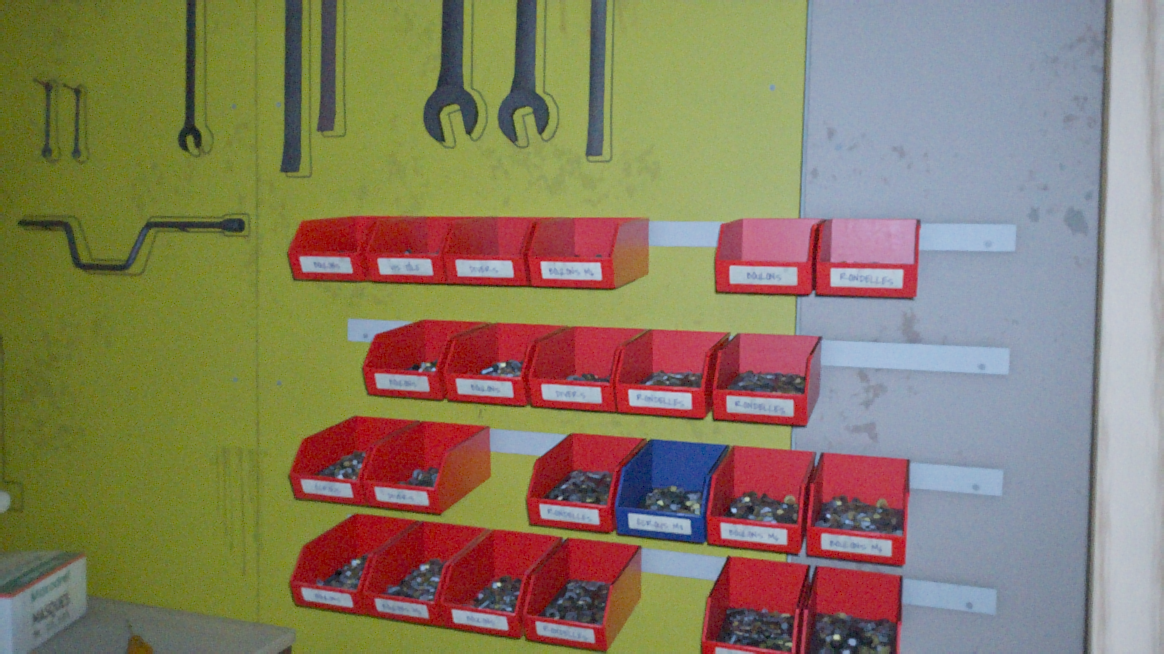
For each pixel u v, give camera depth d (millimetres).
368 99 1435
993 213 1181
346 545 1446
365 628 1496
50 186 1632
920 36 1193
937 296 1207
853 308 1239
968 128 1183
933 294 1208
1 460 1706
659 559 1332
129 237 1588
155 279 1577
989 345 1192
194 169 1540
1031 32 1155
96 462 1640
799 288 1097
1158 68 941
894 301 1223
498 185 1380
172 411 1583
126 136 1577
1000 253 1181
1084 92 1142
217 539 1572
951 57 1184
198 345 1559
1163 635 898
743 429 1293
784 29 1243
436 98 1370
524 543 1388
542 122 1319
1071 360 1164
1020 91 1163
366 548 1474
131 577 1632
